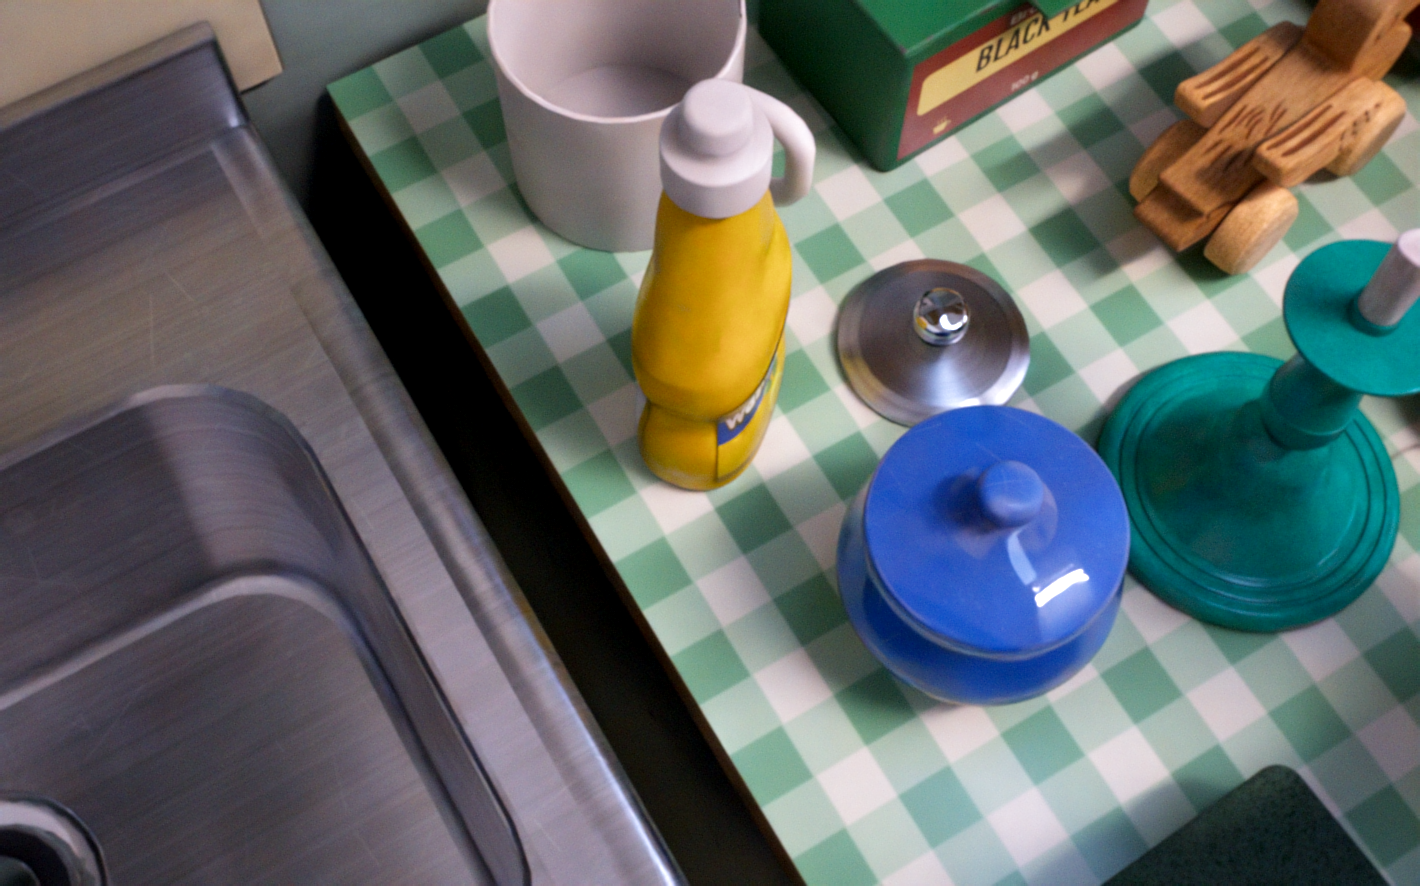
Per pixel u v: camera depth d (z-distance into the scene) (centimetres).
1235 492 52.8
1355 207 60.9
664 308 47.3
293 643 66.2
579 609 77.0
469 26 64.2
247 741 64.5
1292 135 54.5
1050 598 46.8
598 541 55.7
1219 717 52.8
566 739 50.9
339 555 60.7
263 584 67.1
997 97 61.5
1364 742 52.5
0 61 53.6
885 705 52.9
